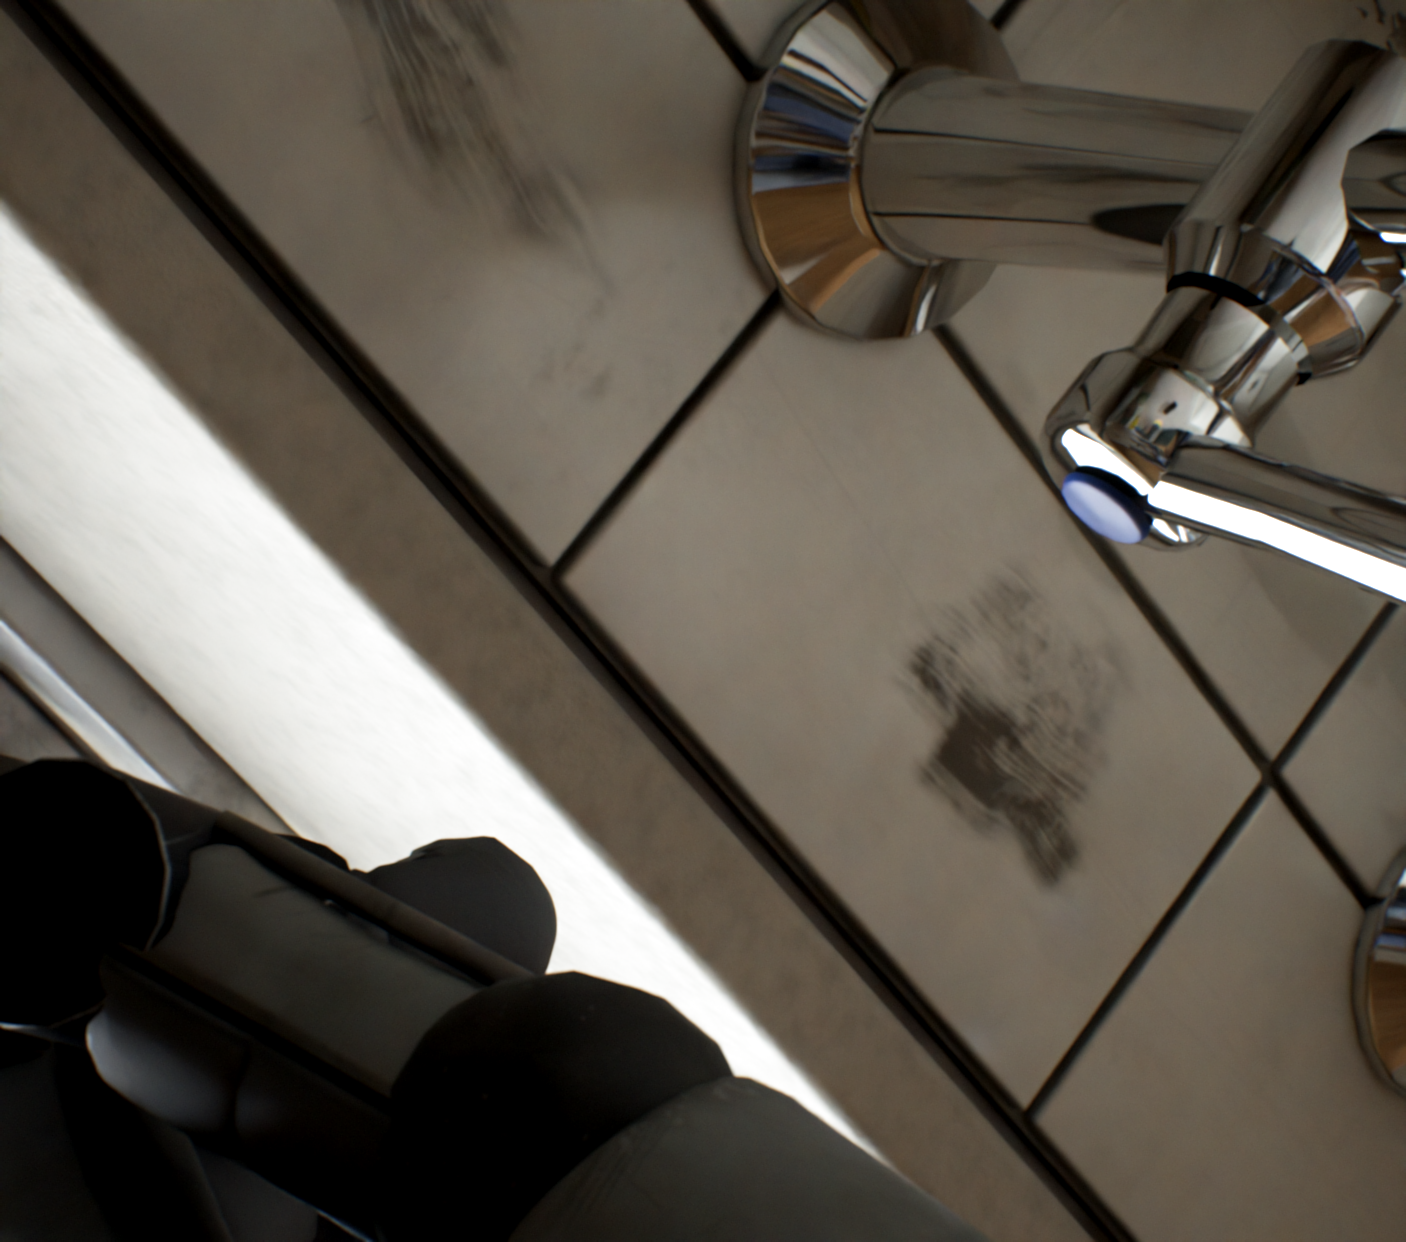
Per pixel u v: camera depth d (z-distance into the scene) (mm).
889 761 635
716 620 607
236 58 536
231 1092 220
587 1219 204
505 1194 209
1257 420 519
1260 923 698
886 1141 632
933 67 598
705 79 587
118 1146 232
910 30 599
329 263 551
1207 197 525
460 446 571
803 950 613
